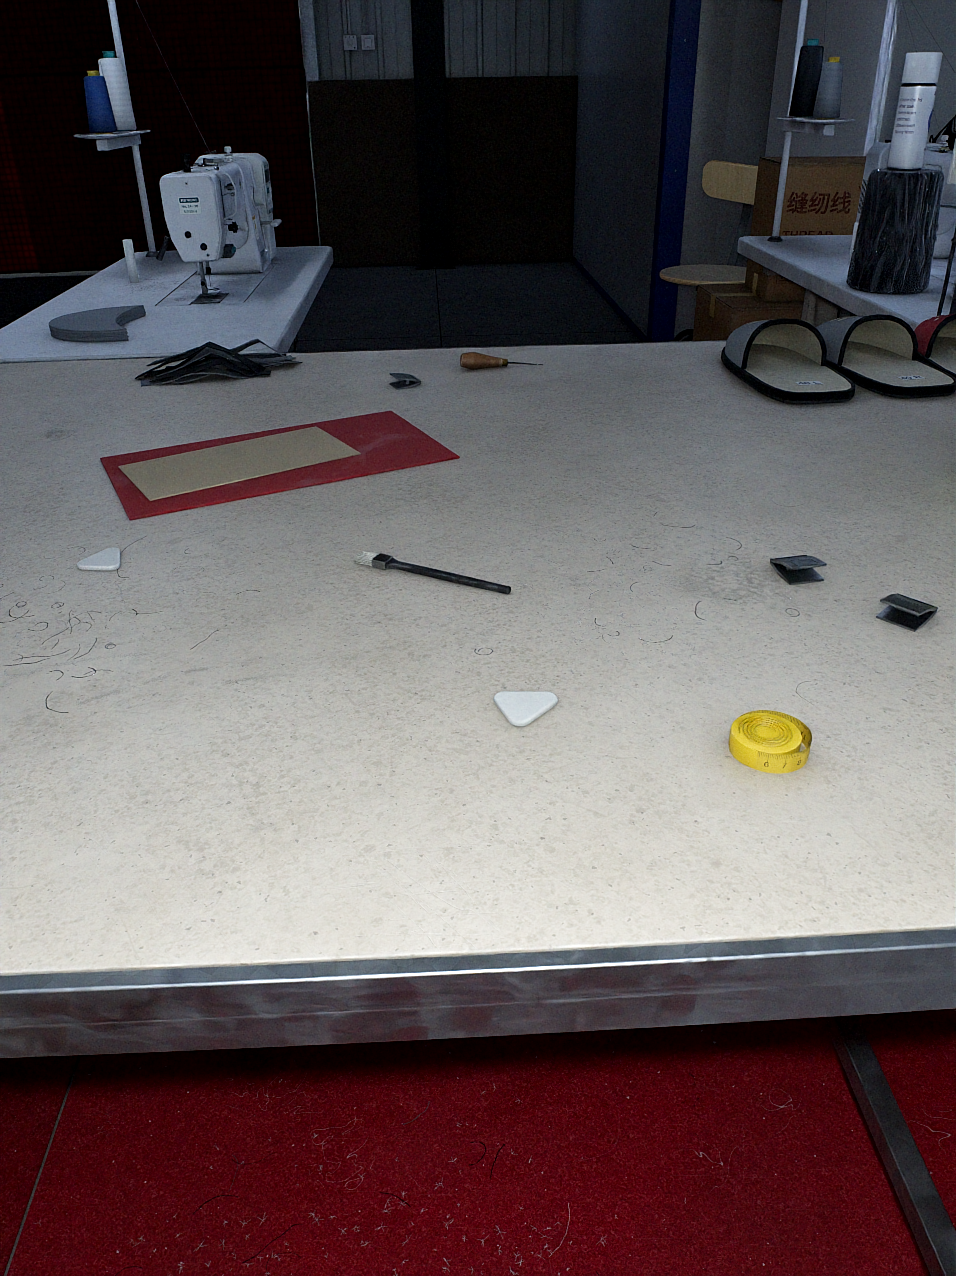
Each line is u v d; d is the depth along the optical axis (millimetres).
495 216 6780
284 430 1152
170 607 770
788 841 522
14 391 1342
